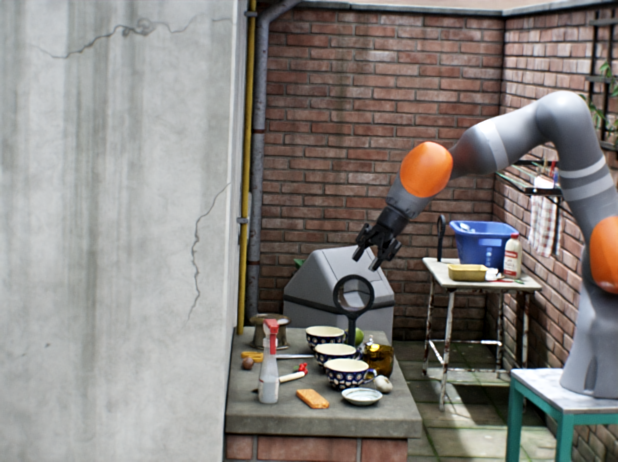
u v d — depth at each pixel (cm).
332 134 697.8
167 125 249.4
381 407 288.7
